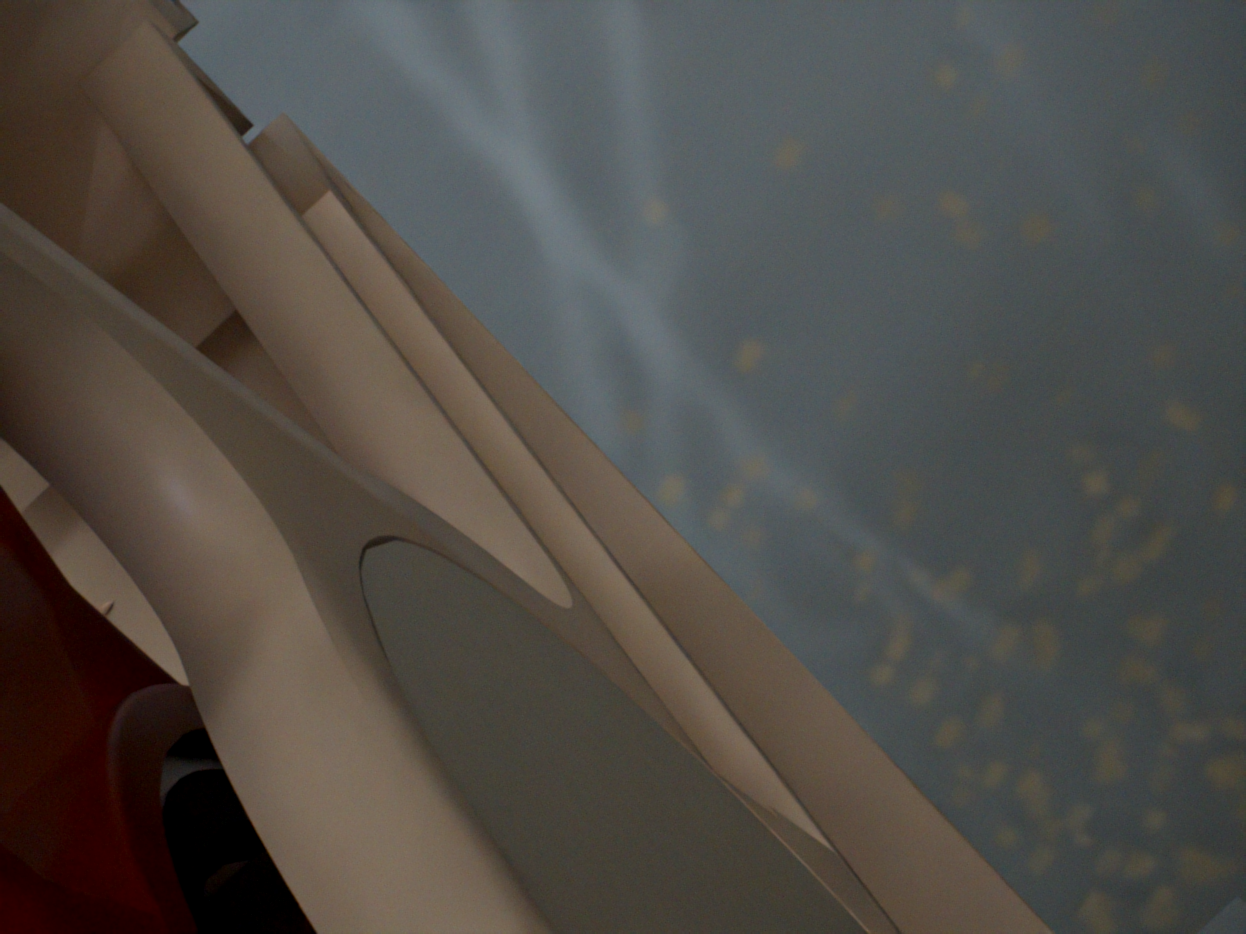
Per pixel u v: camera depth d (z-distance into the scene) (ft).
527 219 0.732
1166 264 0.756
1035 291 0.753
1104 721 0.783
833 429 0.755
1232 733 0.789
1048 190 0.748
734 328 0.745
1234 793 0.794
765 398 0.751
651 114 0.730
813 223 0.742
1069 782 0.786
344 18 0.715
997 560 0.769
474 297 0.735
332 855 0.247
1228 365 0.765
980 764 0.782
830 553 0.762
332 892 0.246
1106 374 0.761
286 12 0.713
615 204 0.734
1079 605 0.775
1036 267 0.752
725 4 0.726
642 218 0.736
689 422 0.749
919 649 0.772
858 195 0.742
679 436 0.750
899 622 0.769
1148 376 0.763
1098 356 0.760
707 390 0.748
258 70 0.715
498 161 0.728
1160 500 0.771
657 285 0.740
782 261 0.743
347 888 0.245
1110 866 0.794
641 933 0.271
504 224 0.732
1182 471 0.770
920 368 0.754
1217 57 0.745
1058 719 0.782
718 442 0.752
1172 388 0.764
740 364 0.748
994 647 0.774
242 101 0.716
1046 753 0.783
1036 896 0.793
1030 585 0.772
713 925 0.297
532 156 0.729
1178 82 0.746
